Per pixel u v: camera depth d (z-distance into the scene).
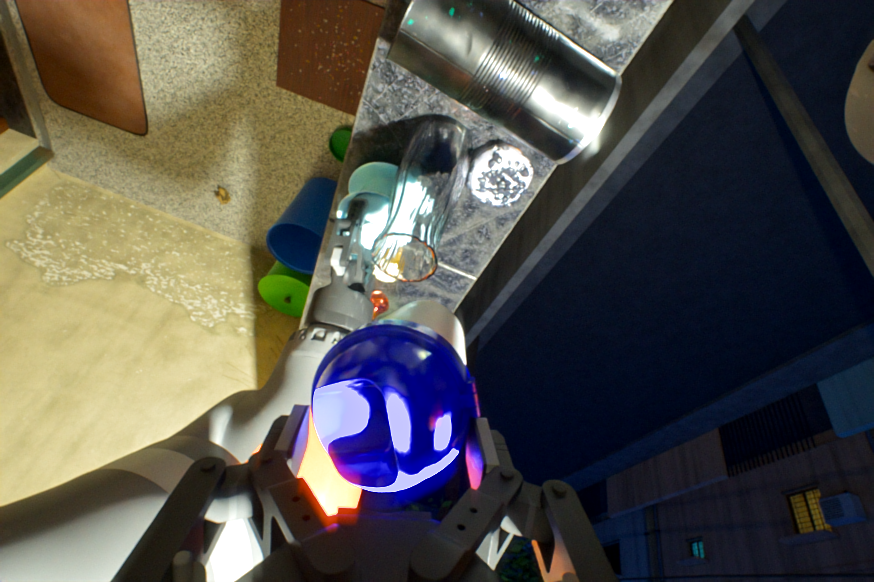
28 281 1.810
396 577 0.134
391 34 0.515
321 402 0.219
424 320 0.262
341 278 0.554
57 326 1.752
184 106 1.738
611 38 0.475
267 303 2.092
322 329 0.520
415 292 0.822
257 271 2.169
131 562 0.129
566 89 0.431
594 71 0.438
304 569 0.130
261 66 1.562
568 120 0.442
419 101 0.565
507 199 0.602
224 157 1.876
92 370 1.706
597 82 0.437
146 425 1.662
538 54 0.422
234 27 1.485
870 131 0.456
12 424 1.536
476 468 0.200
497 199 0.605
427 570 0.127
